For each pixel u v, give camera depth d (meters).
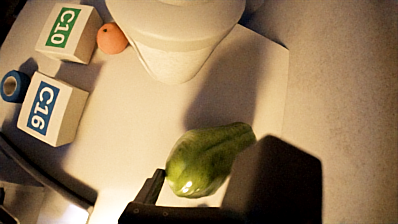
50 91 0.117
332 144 0.201
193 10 0.085
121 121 0.192
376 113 0.151
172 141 0.221
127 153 0.189
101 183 0.163
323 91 0.244
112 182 0.171
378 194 0.117
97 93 0.179
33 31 0.127
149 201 0.098
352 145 0.171
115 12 0.067
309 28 0.310
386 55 0.148
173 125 0.226
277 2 0.489
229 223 0.077
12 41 0.105
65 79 0.157
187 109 0.239
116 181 0.174
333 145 0.199
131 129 0.197
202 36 0.090
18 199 0.067
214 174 0.156
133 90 0.205
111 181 0.170
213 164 0.158
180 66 0.140
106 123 0.181
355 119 0.177
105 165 0.171
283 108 0.328
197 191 0.145
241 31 0.306
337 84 0.219
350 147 0.173
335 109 0.213
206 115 0.251
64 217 0.108
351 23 0.208
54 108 0.118
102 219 0.150
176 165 0.149
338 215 0.150
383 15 0.153
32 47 0.127
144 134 0.204
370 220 0.111
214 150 0.167
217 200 0.237
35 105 0.105
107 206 0.159
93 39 0.174
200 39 0.090
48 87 0.116
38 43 0.109
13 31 0.105
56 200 0.109
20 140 0.107
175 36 0.082
